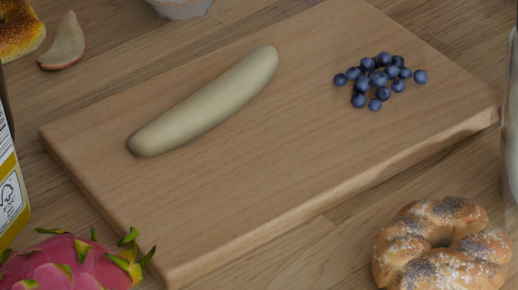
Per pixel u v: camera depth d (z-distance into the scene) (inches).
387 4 39.43
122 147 33.56
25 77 37.86
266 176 32.08
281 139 33.26
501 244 29.04
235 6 40.10
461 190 32.05
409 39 36.54
